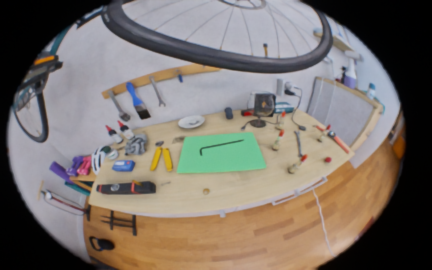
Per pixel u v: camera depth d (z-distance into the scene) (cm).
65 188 50.3
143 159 37.0
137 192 24.5
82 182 62.1
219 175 28.6
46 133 20.0
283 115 34.1
